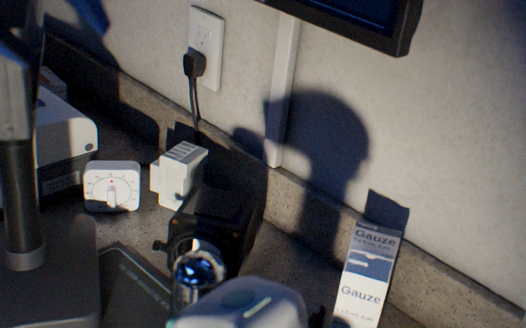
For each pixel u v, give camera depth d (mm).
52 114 715
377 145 669
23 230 562
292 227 773
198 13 789
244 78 781
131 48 932
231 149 809
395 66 623
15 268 576
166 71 889
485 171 590
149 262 684
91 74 996
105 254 679
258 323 377
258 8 729
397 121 642
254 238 726
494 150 577
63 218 677
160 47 882
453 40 572
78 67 1017
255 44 750
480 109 574
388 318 675
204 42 796
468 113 584
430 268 644
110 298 620
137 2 887
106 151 888
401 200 669
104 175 727
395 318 678
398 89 629
